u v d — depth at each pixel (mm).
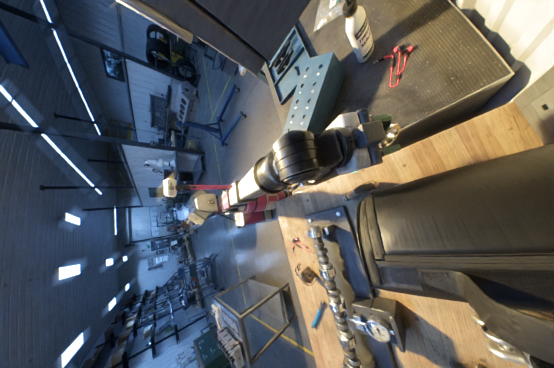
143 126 5913
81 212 5906
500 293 84
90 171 7070
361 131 182
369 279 153
